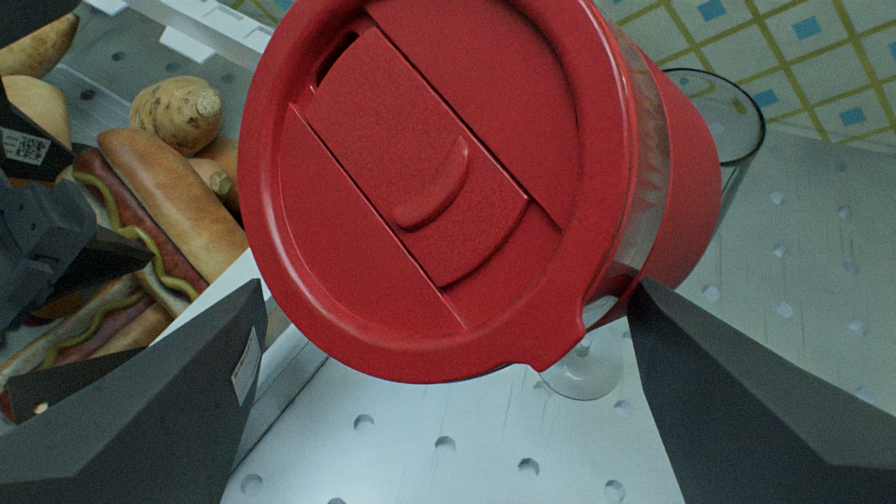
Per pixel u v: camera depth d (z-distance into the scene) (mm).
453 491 384
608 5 507
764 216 507
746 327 452
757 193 519
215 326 106
